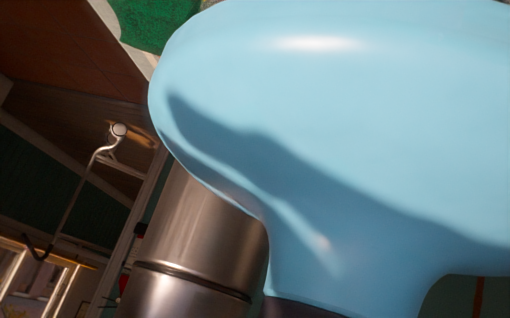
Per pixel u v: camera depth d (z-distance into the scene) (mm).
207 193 282
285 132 97
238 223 281
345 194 104
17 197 4373
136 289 274
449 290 2149
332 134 92
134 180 5031
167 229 281
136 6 270
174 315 261
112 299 2444
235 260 277
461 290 2140
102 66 2611
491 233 104
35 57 2796
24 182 4410
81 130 3895
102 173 5196
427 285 118
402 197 99
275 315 114
